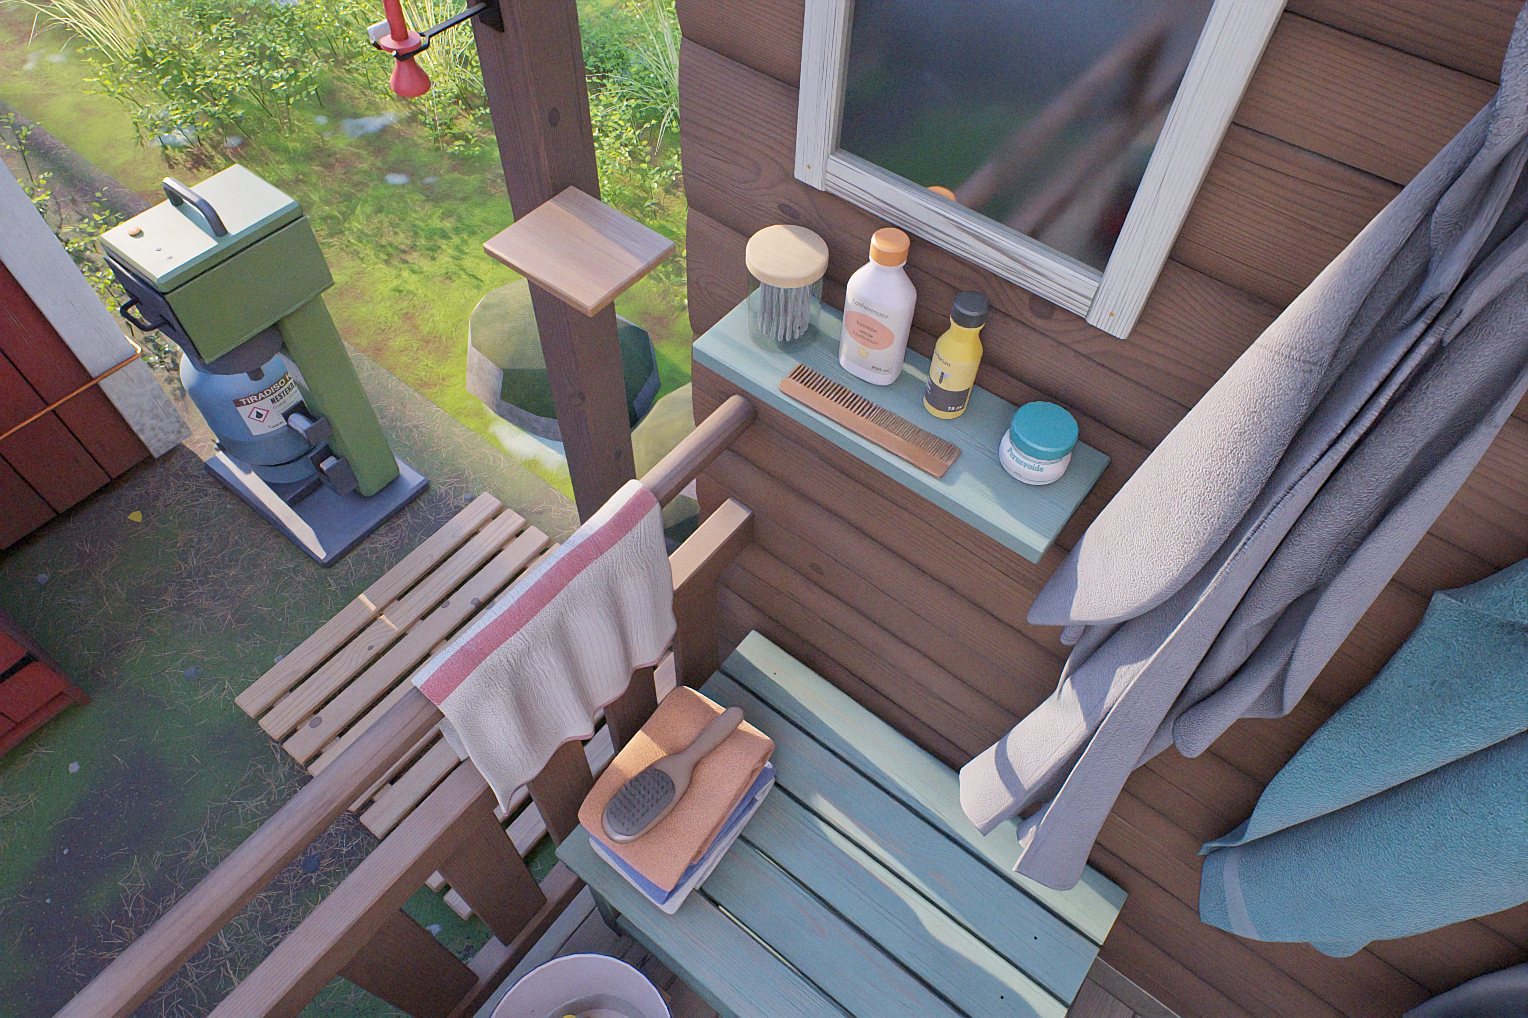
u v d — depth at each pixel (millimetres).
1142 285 697
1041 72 651
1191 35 578
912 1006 1233
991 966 1263
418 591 2029
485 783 1098
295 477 2184
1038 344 822
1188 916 1315
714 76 859
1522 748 636
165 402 2168
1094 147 662
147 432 2171
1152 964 1477
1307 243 627
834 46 729
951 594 1170
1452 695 665
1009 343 842
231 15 3241
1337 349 526
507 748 1061
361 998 1619
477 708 977
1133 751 858
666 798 1191
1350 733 755
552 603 993
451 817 1075
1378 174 574
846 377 897
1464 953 995
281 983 972
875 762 1421
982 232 756
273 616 2032
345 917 1010
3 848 1739
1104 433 848
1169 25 582
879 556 1210
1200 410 615
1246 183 626
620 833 1165
